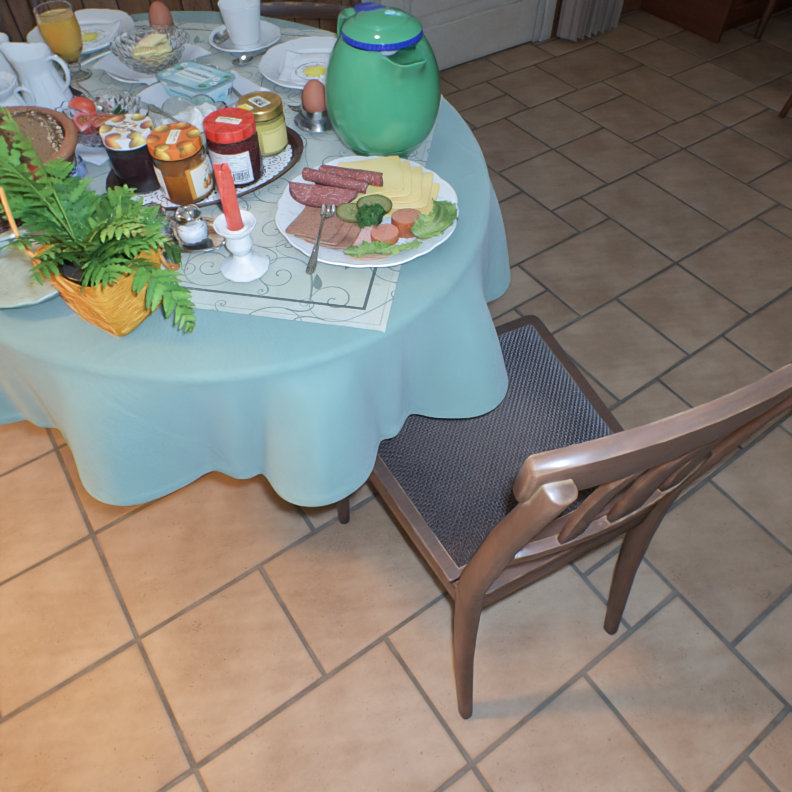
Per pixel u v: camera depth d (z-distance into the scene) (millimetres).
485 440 971
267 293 778
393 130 874
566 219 2073
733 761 1109
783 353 1706
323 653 1232
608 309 1813
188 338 734
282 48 1162
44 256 566
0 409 882
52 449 1531
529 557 713
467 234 848
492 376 856
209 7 1987
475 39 2701
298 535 1387
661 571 1329
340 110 874
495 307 1820
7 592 1308
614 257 1954
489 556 654
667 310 1810
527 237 2016
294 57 1158
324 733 1144
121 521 1411
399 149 911
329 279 793
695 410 471
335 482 782
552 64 2762
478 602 818
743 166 2265
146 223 675
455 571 862
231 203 721
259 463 831
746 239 2008
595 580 1319
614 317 1793
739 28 3011
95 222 684
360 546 1371
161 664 1220
